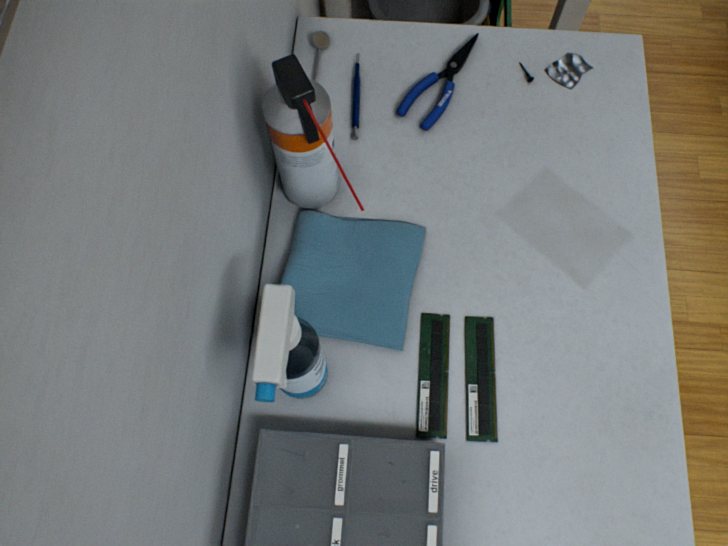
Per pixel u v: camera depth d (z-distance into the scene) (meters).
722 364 1.462
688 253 1.562
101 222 0.317
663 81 1.747
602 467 0.637
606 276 0.711
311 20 0.844
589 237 0.728
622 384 0.667
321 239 0.698
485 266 0.716
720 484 1.367
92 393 0.320
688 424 1.413
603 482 0.632
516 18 1.829
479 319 0.691
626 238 0.727
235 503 0.626
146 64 0.360
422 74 0.811
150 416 0.403
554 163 0.763
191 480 0.503
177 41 0.407
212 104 0.492
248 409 0.659
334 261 0.697
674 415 0.655
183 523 0.490
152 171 0.379
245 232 0.634
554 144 0.773
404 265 0.704
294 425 0.653
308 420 0.655
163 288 0.411
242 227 0.620
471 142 0.775
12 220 0.242
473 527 0.617
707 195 1.620
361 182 0.755
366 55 0.823
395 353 0.680
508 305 0.699
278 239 0.729
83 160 0.294
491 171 0.760
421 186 0.753
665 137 1.683
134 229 0.358
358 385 0.668
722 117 1.704
